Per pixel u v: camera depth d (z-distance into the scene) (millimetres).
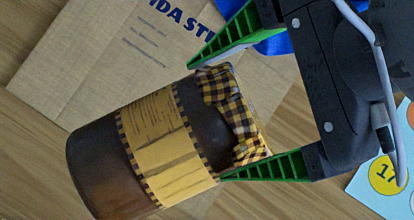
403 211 945
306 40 619
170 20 963
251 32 653
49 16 964
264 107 954
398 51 543
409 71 545
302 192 947
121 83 952
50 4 965
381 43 545
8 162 942
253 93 956
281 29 661
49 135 947
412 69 543
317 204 946
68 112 947
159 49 959
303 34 620
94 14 961
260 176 667
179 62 957
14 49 958
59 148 945
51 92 949
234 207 943
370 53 582
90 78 952
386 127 610
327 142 618
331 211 946
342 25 604
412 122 958
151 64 956
